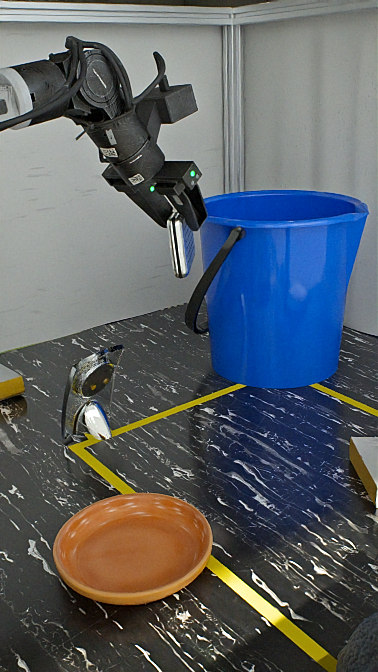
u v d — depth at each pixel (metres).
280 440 0.898
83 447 0.898
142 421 0.960
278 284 0.971
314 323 1.008
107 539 0.704
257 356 1.027
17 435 0.935
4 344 1.222
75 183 1.219
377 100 1.108
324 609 0.615
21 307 1.222
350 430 0.917
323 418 0.951
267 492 0.789
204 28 1.290
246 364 1.042
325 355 1.047
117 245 1.308
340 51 1.141
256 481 0.811
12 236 1.175
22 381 1.040
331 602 0.623
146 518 0.737
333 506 0.759
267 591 0.639
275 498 0.777
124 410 0.994
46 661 0.571
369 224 1.182
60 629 0.604
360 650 0.497
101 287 1.315
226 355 1.063
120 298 1.347
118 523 0.731
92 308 1.315
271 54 1.271
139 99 0.723
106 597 0.605
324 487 0.794
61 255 1.237
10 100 0.639
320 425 0.932
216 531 0.725
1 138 1.116
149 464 0.854
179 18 1.212
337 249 0.980
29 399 1.039
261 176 1.376
